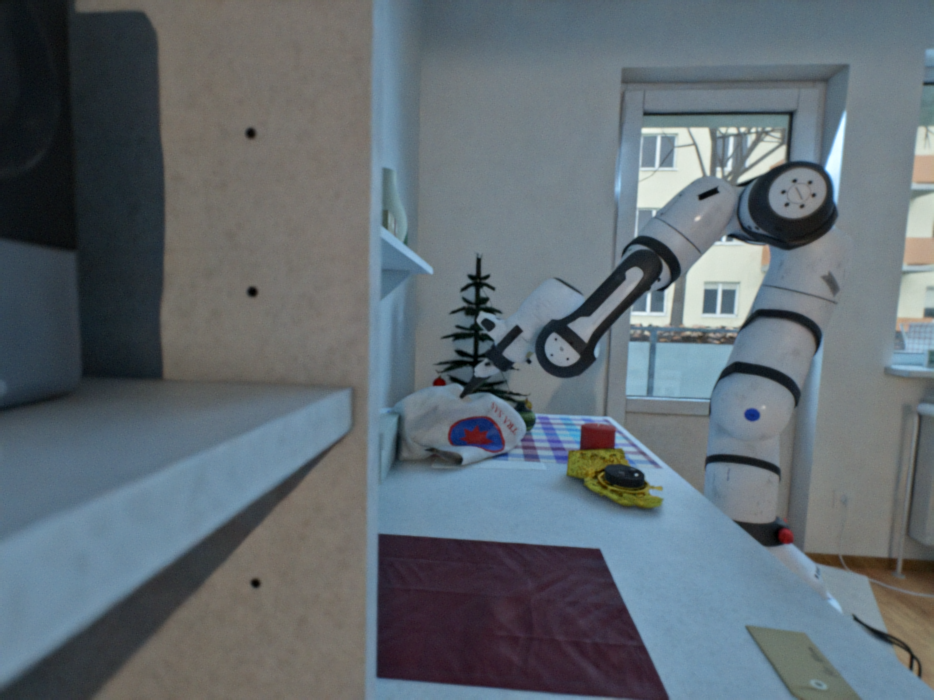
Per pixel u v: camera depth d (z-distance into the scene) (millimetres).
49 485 72
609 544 569
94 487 72
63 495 69
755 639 400
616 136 1903
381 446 741
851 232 1860
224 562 200
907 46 1788
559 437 1093
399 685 341
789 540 725
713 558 542
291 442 131
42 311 131
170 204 188
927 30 1777
